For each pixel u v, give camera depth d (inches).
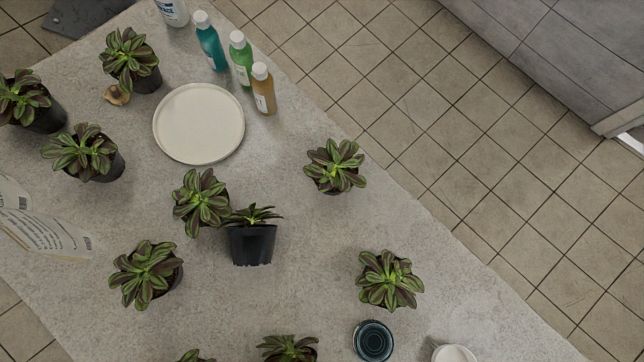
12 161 34.29
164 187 34.37
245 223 30.95
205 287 32.27
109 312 31.42
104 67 32.70
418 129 72.05
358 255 33.64
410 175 69.51
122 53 33.43
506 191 69.63
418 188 68.92
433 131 72.09
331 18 77.50
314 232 33.98
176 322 31.45
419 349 31.88
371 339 30.78
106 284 31.97
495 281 33.70
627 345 63.75
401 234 34.36
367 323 30.93
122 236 33.05
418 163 70.22
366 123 71.84
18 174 34.02
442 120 72.79
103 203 33.71
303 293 32.54
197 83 36.39
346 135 36.68
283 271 32.93
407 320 32.42
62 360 58.85
